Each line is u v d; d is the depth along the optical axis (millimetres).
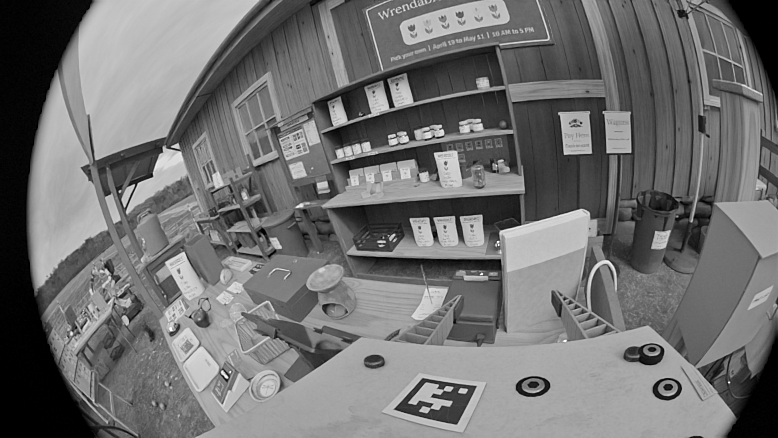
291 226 2778
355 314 638
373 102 1704
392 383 52
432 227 2220
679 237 1361
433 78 1624
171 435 618
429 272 2201
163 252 1352
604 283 339
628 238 1706
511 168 1673
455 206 2059
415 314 577
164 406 846
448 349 69
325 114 1959
